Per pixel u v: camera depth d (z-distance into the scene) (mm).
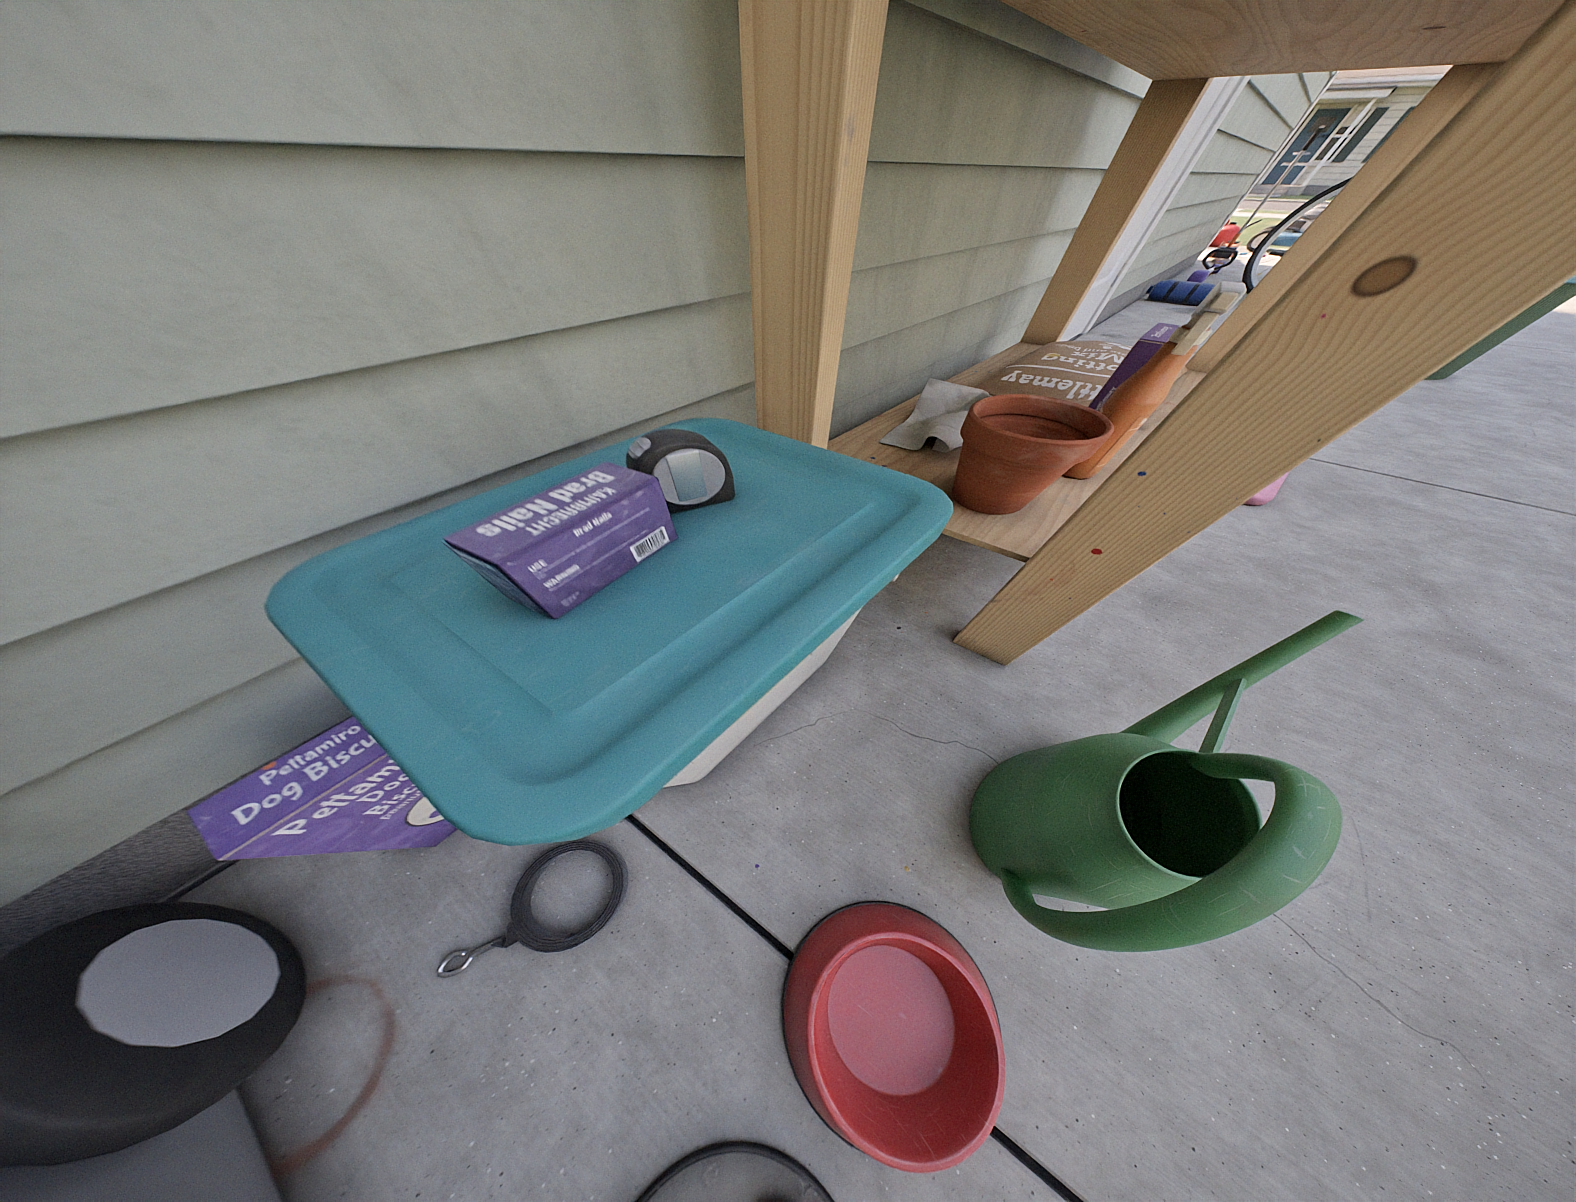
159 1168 260
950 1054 343
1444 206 183
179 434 248
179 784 361
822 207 312
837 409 781
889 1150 285
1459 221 184
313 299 249
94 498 239
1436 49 514
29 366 199
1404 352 218
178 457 252
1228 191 2401
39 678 267
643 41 283
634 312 387
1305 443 264
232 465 270
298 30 196
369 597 253
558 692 207
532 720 199
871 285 624
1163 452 309
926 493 331
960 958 361
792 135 290
